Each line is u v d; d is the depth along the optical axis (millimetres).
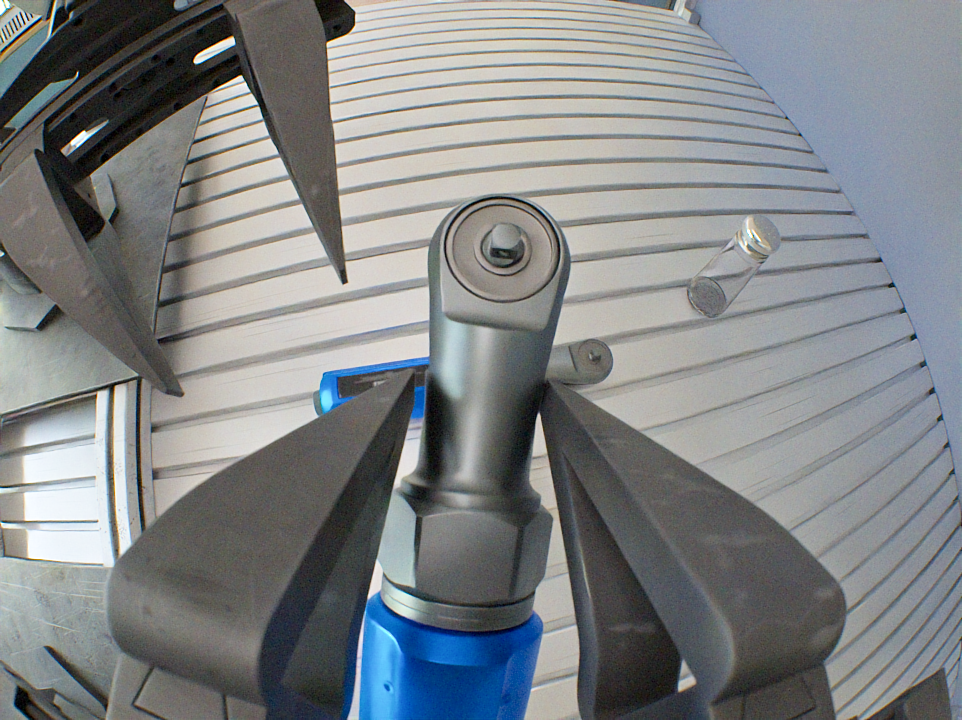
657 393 356
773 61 526
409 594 84
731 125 526
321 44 84
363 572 71
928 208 335
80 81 71
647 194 440
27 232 61
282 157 108
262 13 76
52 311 300
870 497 323
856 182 459
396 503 93
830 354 382
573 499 84
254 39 77
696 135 492
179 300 377
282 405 349
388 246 398
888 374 379
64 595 212
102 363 291
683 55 588
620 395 354
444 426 94
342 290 377
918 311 396
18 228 59
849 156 454
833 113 451
